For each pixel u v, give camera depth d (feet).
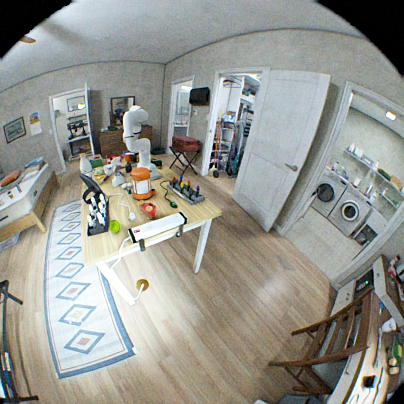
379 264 2.080
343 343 1.024
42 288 2.876
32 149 5.790
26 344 1.458
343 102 1.821
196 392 1.953
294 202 4.985
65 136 10.027
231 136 8.583
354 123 4.707
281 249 5.434
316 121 2.660
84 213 2.213
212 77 5.244
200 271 4.404
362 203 5.373
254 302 3.771
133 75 6.952
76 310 2.822
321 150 3.309
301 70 2.217
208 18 1.729
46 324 2.188
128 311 3.212
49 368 1.375
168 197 2.801
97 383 1.653
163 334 2.943
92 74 5.144
